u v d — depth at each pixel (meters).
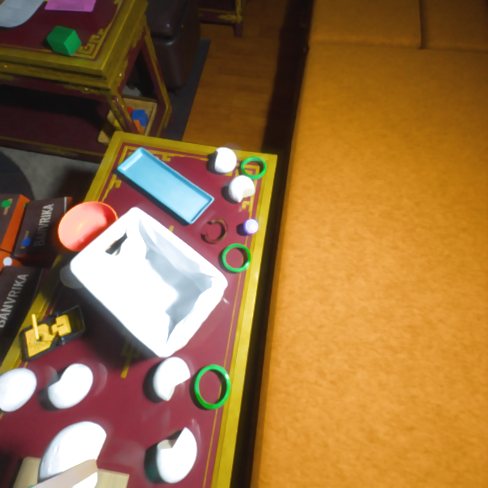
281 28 1.809
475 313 0.671
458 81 0.962
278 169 1.397
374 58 1.024
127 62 0.998
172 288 0.533
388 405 0.603
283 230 0.791
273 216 1.291
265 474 0.569
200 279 0.492
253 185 0.608
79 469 0.256
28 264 0.876
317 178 0.836
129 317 0.398
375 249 0.738
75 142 1.345
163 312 0.469
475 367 0.628
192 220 0.604
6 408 0.452
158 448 0.423
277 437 0.587
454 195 0.795
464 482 0.554
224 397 0.463
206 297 0.399
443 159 0.843
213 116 1.550
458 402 0.603
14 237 0.827
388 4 1.130
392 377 0.623
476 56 1.007
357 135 0.892
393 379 0.621
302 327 0.666
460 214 0.771
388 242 0.745
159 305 0.519
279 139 1.472
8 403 0.452
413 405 0.602
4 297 0.719
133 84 1.608
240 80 1.650
